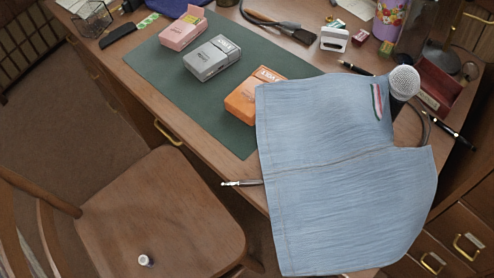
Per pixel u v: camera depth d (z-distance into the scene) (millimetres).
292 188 494
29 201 1363
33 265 1173
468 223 507
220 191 1326
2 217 491
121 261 749
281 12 749
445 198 529
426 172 472
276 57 662
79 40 793
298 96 578
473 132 617
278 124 563
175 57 691
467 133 691
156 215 812
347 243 448
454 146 791
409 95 421
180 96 628
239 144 558
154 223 800
